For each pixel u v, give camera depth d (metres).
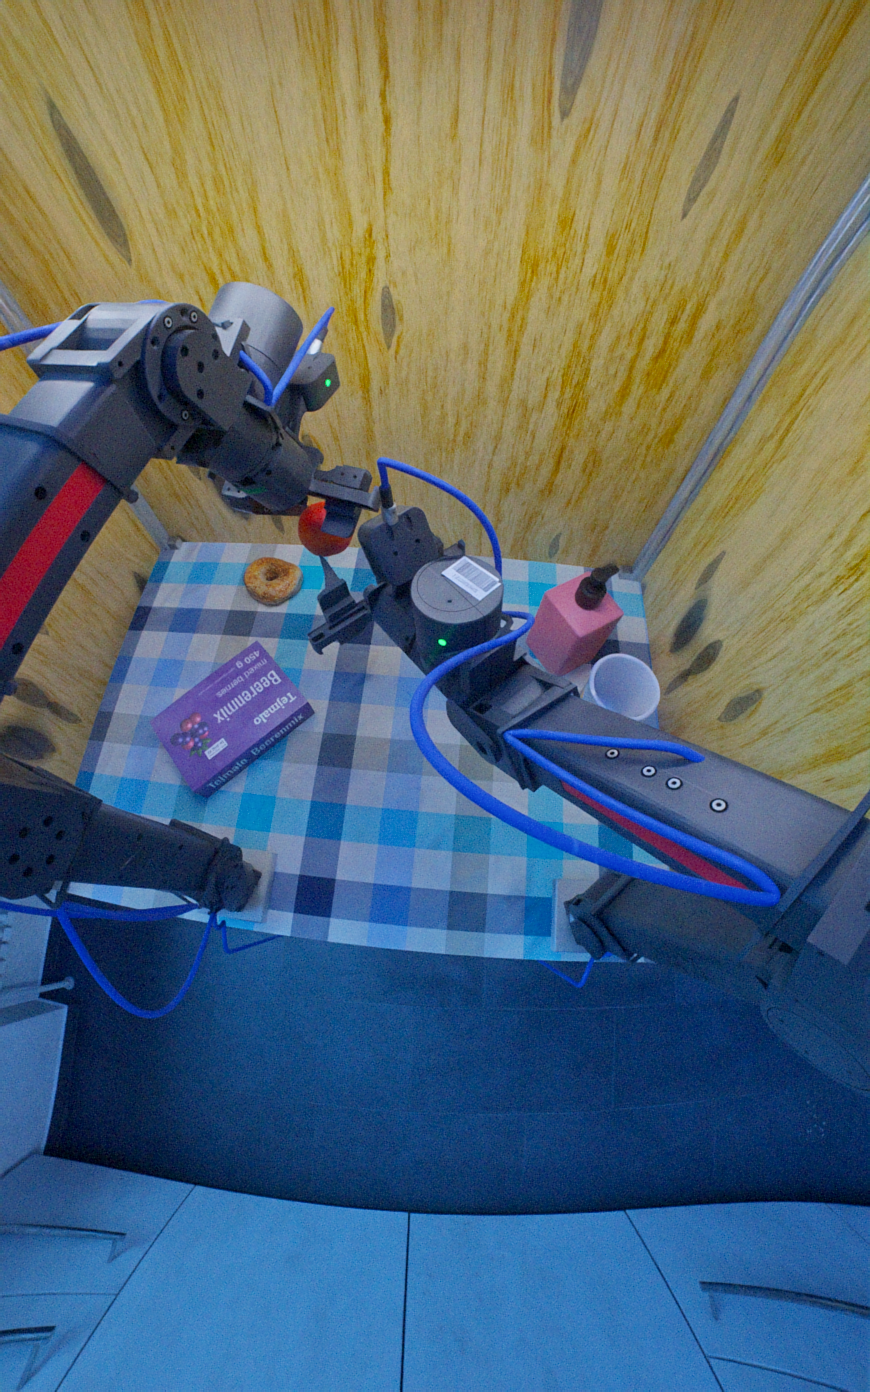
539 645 0.629
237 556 0.727
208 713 0.573
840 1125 1.059
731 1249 0.798
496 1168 1.056
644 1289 0.717
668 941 0.278
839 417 0.292
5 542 0.144
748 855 0.163
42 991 1.091
